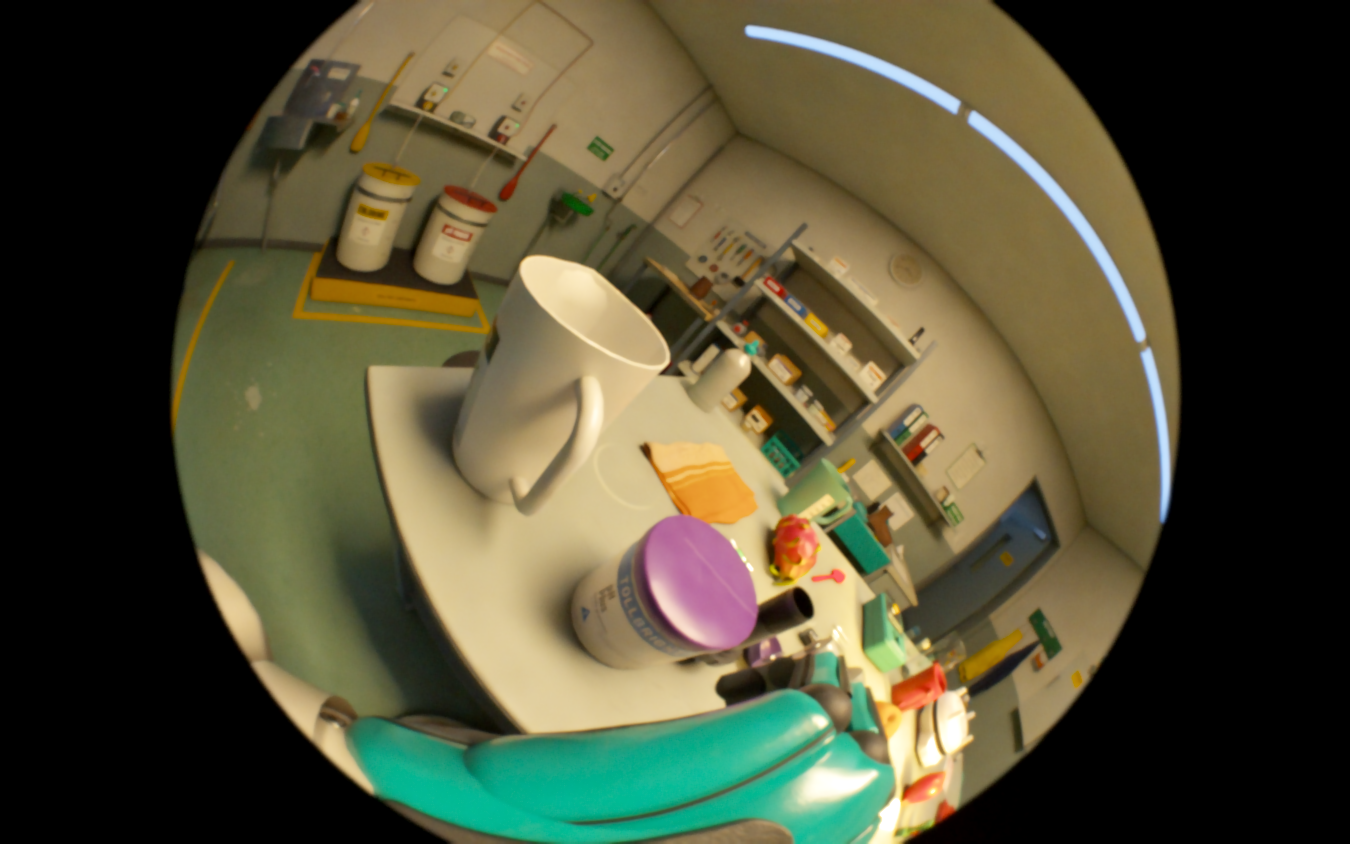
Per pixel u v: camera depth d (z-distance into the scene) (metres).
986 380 1.493
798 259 2.023
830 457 2.109
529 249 2.138
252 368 0.345
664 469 0.410
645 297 2.850
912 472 1.797
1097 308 0.355
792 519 0.451
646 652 0.147
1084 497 0.771
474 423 0.187
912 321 1.784
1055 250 0.496
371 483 0.678
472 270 1.940
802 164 2.076
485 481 0.205
